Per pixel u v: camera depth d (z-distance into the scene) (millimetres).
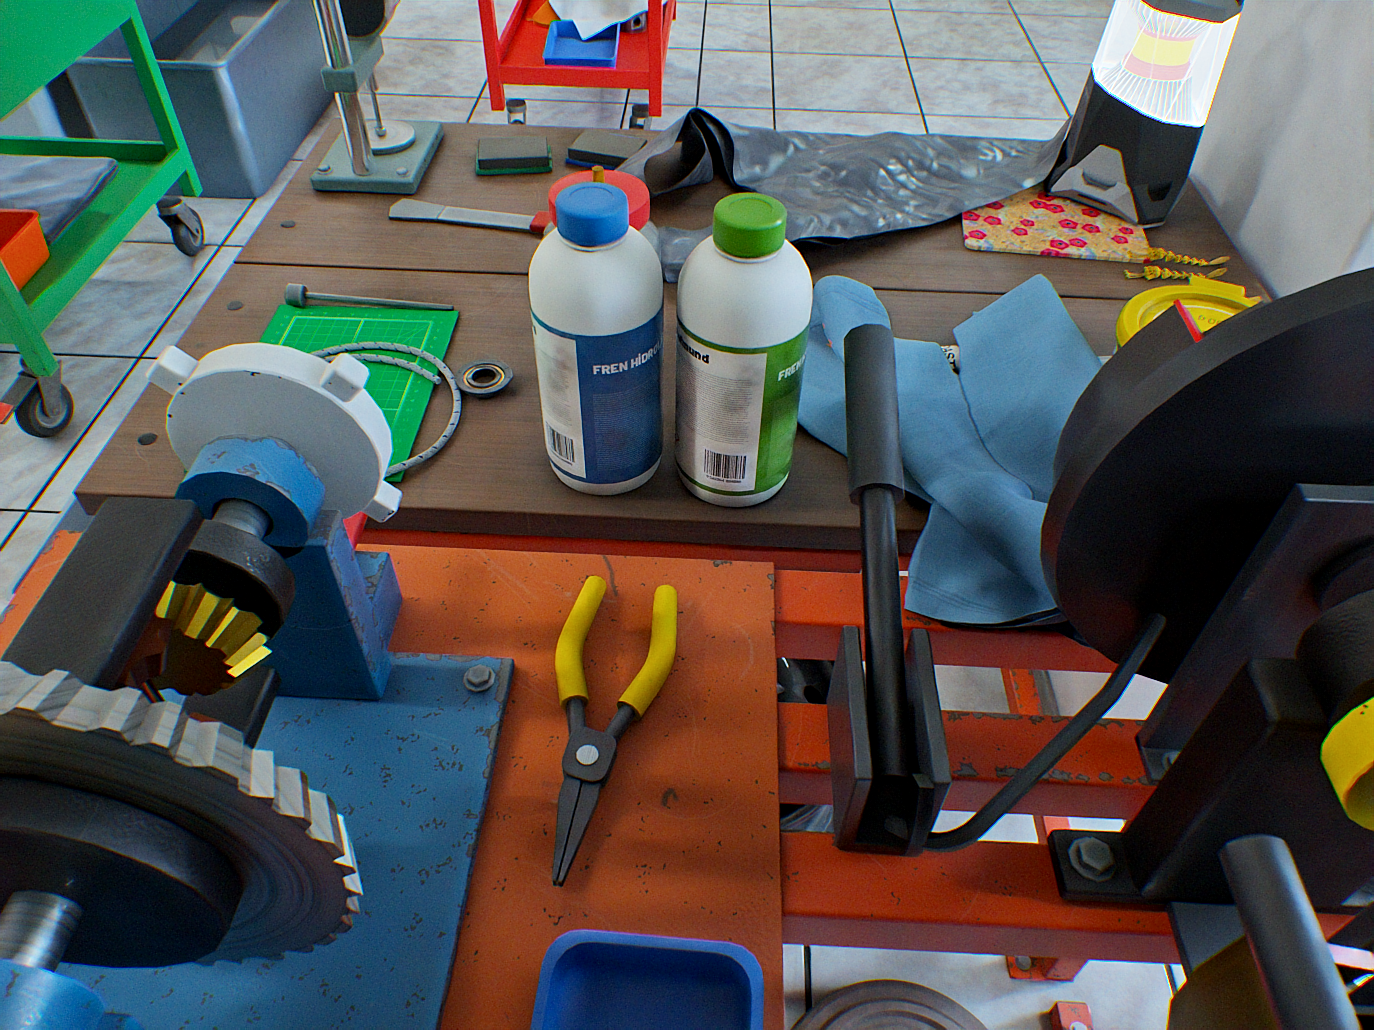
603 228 487
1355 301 326
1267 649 415
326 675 467
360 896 414
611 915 418
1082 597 436
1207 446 371
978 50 2970
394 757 460
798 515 588
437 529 599
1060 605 447
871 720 436
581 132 946
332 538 408
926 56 2928
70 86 2188
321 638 446
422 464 613
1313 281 749
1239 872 207
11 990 247
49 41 1529
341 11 763
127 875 265
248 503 386
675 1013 388
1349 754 300
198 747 256
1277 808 362
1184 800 381
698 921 417
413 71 2776
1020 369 626
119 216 1729
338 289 748
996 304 662
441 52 2878
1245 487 385
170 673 349
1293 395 353
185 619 330
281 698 481
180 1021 378
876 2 3249
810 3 3230
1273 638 410
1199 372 349
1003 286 769
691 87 2737
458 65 2813
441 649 514
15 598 532
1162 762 467
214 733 260
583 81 2240
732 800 457
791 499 597
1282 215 794
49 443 1654
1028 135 2563
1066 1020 1018
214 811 267
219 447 384
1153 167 801
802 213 793
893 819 420
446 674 493
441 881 419
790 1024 1038
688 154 891
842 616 540
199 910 280
